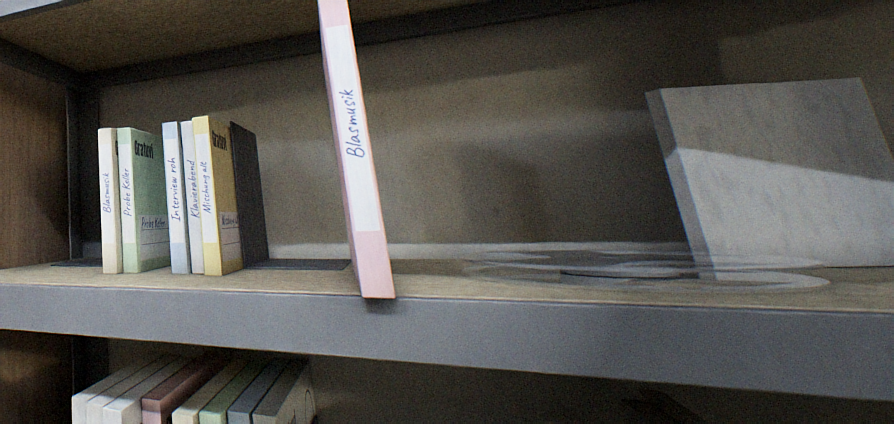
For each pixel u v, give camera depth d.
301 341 0.337
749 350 0.248
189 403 0.436
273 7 0.575
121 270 0.510
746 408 0.446
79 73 0.800
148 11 0.576
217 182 0.484
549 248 0.525
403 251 0.583
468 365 0.296
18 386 0.637
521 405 0.512
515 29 0.574
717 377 0.251
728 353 0.251
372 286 0.313
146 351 0.695
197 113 0.727
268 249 0.649
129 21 0.603
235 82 0.710
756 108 0.419
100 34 0.642
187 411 0.418
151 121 0.757
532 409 0.508
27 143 0.726
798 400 0.434
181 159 0.507
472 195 0.563
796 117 0.414
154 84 0.767
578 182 0.525
